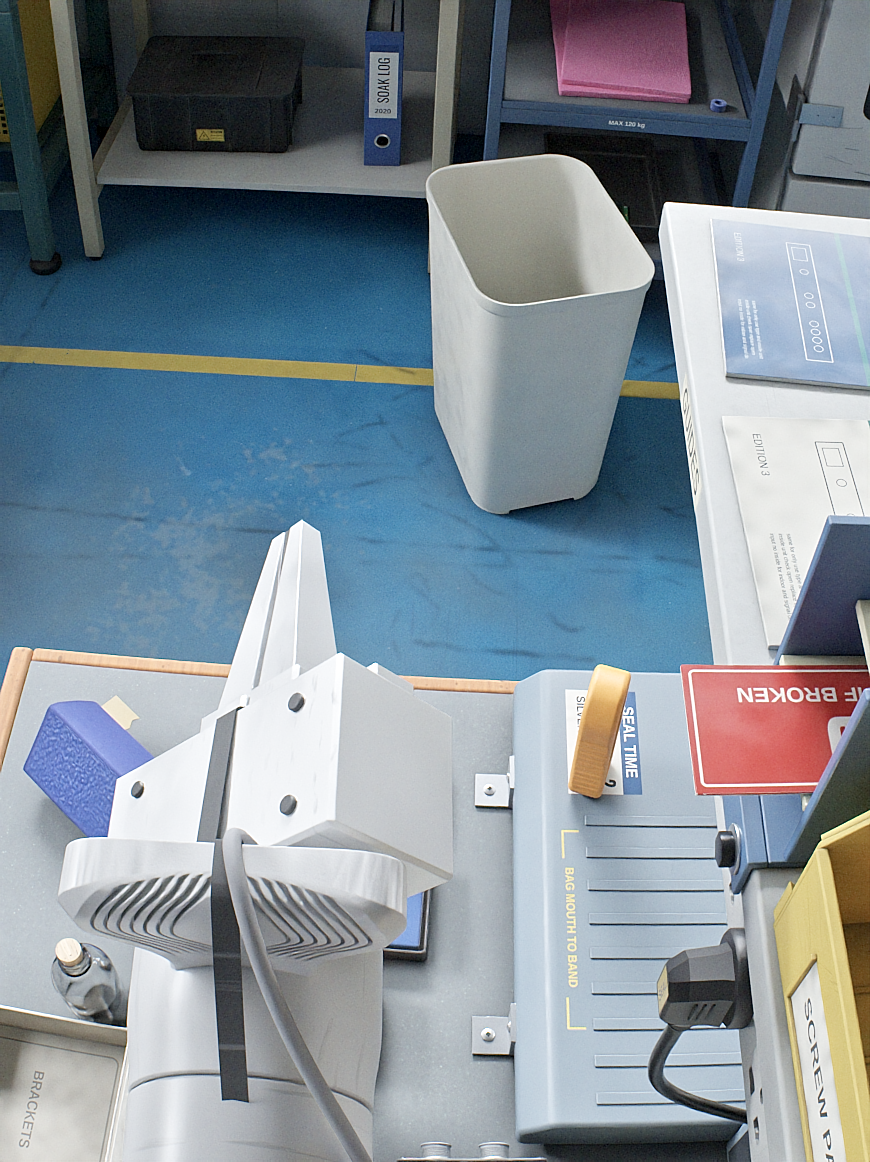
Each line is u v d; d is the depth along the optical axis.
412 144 2.704
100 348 2.406
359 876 0.298
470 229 2.191
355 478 2.233
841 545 0.370
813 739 0.381
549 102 2.207
